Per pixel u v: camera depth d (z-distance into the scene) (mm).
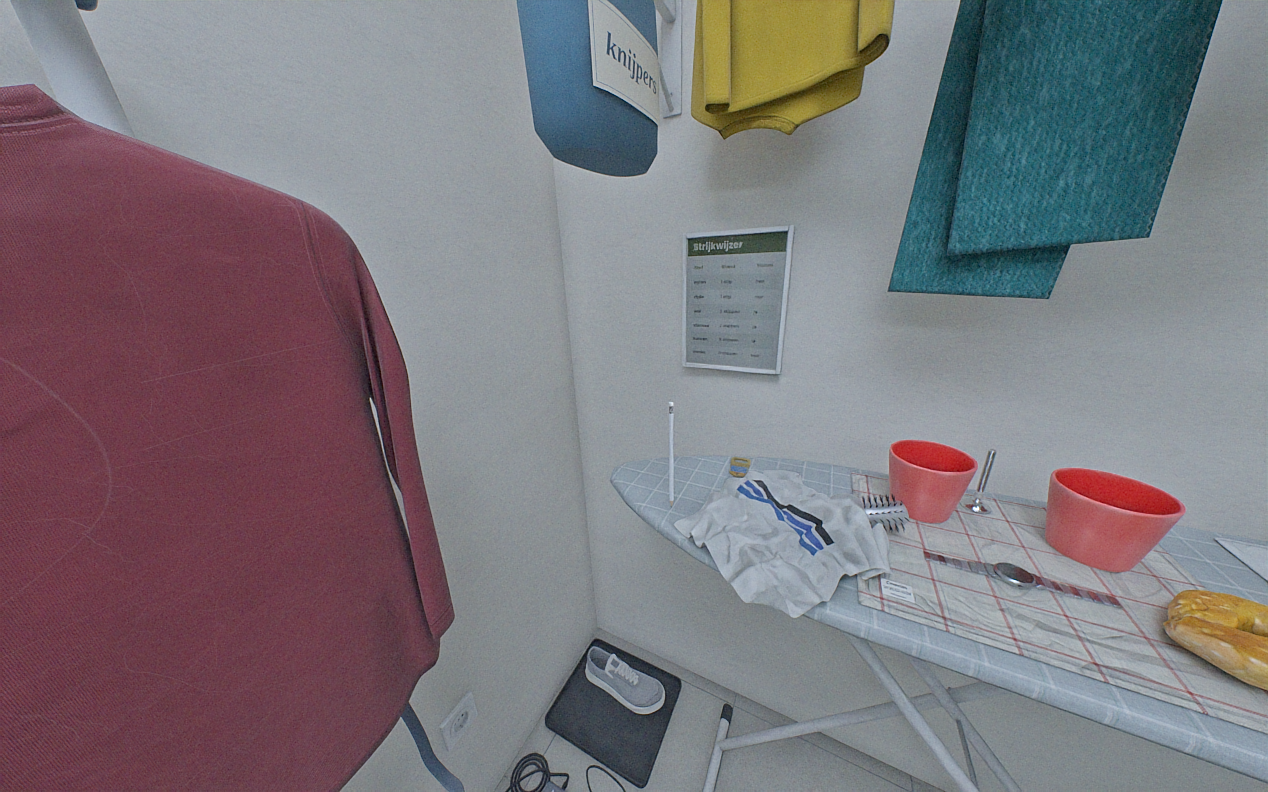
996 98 449
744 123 589
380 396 425
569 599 1229
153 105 387
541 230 910
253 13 442
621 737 1098
